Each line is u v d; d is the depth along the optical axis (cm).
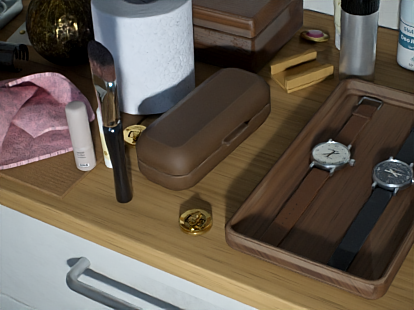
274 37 96.5
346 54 89.7
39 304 96.6
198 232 75.5
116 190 79.1
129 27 83.9
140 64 86.3
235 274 71.9
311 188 78.4
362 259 71.4
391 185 77.2
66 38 93.5
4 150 86.0
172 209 78.8
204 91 84.7
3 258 94.6
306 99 91.1
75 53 95.0
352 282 67.9
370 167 80.7
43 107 88.9
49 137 87.5
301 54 95.2
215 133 80.2
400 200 76.8
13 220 88.4
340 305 68.4
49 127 86.3
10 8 108.3
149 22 83.6
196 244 75.0
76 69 98.9
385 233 73.6
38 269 91.7
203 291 77.3
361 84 89.4
